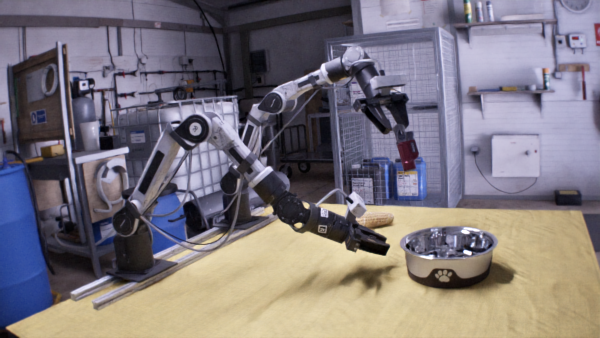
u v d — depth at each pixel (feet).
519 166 12.504
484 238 3.064
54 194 11.037
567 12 11.173
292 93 3.986
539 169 12.500
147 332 2.497
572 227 3.529
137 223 3.192
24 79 9.365
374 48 14.238
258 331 2.473
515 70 12.311
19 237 6.460
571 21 11.174
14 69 9.469
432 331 2.277
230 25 29.047
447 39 12.123
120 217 3.161
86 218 9.009
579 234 3.335
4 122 15.815
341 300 2.789
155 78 23.612
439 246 3.300
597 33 10.850
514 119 12.608
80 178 8.881
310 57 26.868
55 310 2.776
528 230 3.636
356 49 3.699
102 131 19.967
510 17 11.372
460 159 13.465
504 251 3.253
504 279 2.771
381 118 3.455
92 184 9.039
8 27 15.630
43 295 6.898
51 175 9.589
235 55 29.296
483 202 13.140
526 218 3.969
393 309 2.591
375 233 3.215
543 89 11.625
